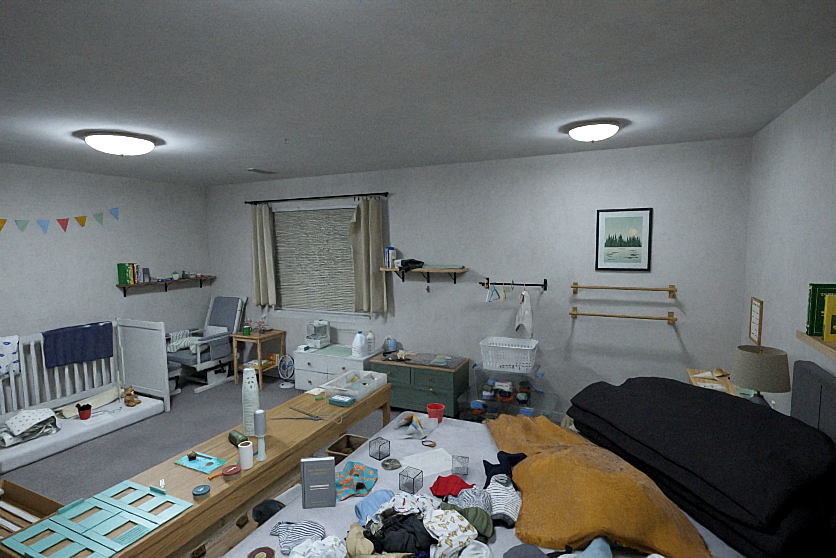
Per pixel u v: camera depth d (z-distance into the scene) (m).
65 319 4.367
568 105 2.434
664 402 2.121
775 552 1.420
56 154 3.575
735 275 3.382
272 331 5.300
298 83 2.035
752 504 1.473
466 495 1.789
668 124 2.882
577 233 3.846
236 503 1.787
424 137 3.155
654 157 3.543
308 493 1.847
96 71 1.860
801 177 2.334
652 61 1.835
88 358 4.410
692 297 3.518
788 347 2.440
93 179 4.561
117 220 4.789
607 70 1.928
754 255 3.122
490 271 4.215
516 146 3.512
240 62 1.787
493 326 4.252
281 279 5.427
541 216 3.964
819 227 2.101
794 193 2.423
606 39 1.624
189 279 5.405
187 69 1.852
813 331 1.769
